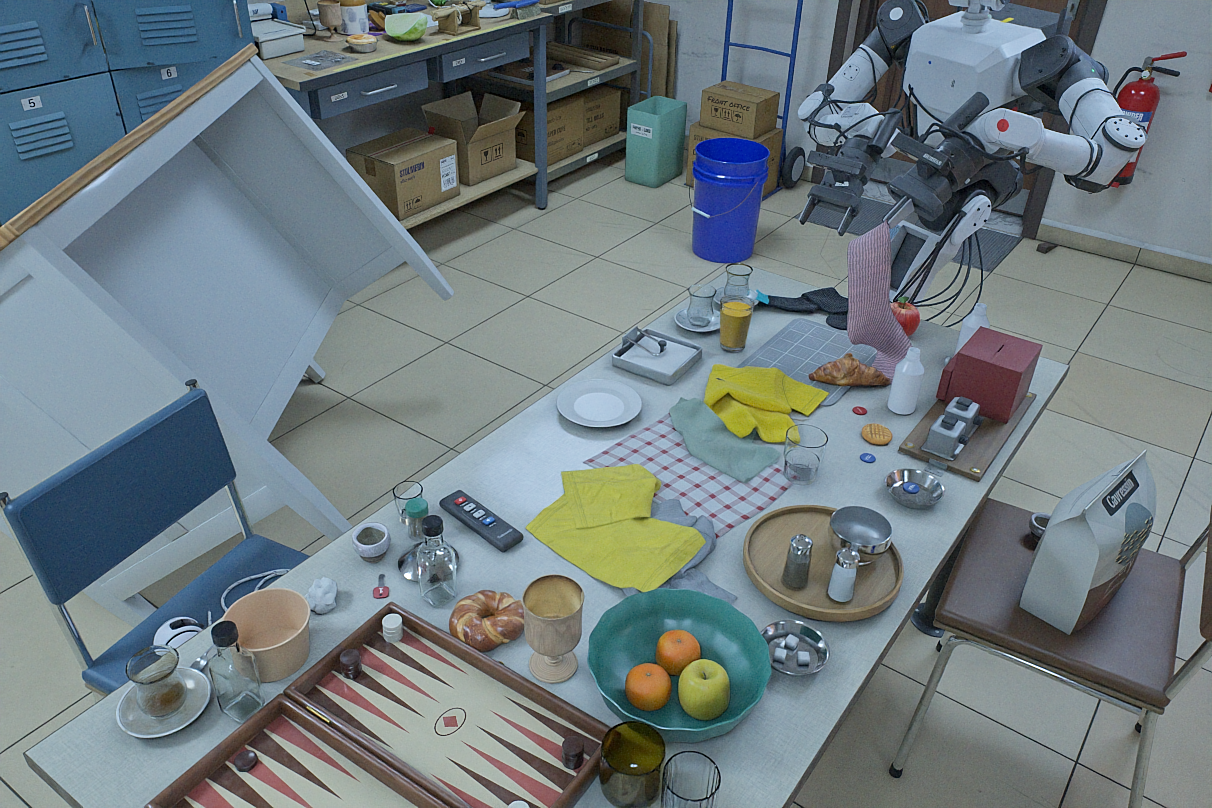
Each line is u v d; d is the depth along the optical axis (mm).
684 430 1831
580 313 3769
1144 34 3888
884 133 2138
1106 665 1753
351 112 4248
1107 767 2146
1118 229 4245
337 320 3670
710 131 4669
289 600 1391
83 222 1899
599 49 5234
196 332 2479
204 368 2441
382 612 1410
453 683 1337
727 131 4630
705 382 2003
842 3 4497
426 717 1290
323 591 1443
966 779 2107
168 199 2637
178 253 2566
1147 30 3877
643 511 1628
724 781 1233
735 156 4195
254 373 2592
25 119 2756
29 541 1548
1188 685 2342
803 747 1278
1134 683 1724
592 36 5225
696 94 5156
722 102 4579
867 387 2004
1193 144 3952
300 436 3059
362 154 3898
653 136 4716
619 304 3839
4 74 2677
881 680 2320
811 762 1260
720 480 1734
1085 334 3737
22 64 2698
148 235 2502
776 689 1354
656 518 1630
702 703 1275
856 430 1876
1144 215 4164
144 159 2143
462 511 1621
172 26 2916
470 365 3433
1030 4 4246
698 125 4718
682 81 5172
